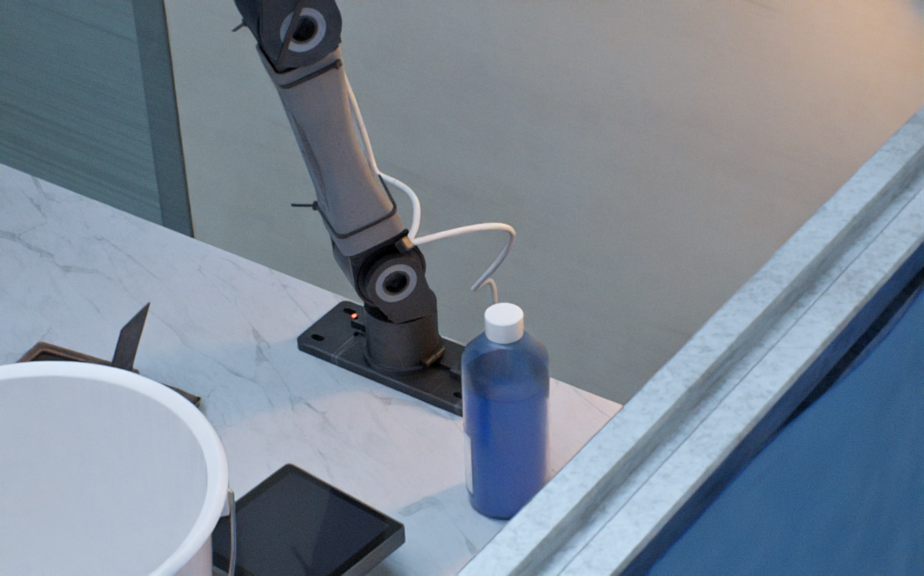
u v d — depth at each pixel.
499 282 2.465
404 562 1.795
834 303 0.756
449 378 1.969
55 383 1.582
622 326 2.384
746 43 2.094
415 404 1.958
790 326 0.762
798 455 0.718
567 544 0.677
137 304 2.091
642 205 2.278
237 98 2.576
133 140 2.744
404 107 2.416
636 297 2.349
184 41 2.582
